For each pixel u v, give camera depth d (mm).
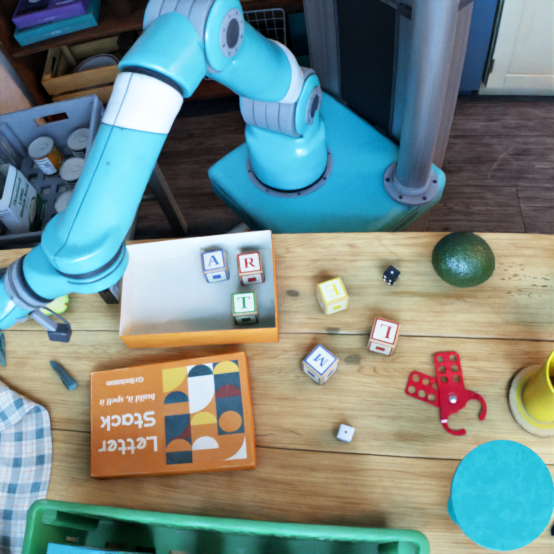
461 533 501
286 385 657
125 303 767
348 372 623
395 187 721
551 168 1115
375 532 419
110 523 697
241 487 645
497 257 562
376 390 599
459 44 556
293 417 641
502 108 1227
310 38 766
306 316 670
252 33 503
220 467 643
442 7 413
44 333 855
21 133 1321
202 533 638
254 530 472
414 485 545
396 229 748
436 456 541
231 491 649
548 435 474
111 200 485
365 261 651
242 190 855
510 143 1194
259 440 652
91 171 489
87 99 1162
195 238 731
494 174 1202
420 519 530
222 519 488
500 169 1195
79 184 501
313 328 661
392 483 558
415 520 532
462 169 1254
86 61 1848
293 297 686
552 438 475
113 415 732
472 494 395
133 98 460
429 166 649
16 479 795
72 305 848
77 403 790
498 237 567
